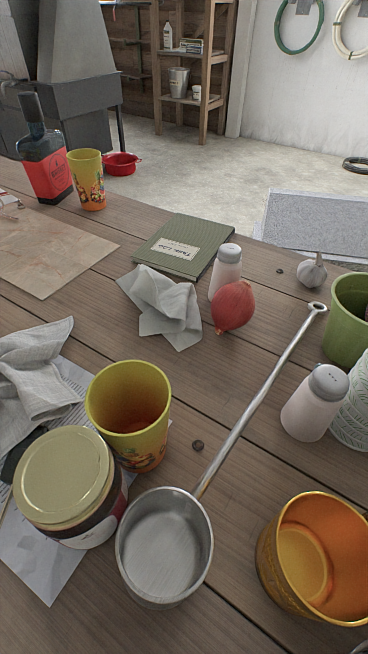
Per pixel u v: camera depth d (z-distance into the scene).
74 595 0.281
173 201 2.717
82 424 0.393
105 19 4.054
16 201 0.816
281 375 0.451
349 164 3.264
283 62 3.332
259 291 0.580
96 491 0.224
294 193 2.019
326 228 1.993
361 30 2.878
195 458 0.367
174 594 0.276
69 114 2.562
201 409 0.411
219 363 0.464
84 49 2.423
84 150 0.743
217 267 0.496
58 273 0.603
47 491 0.225
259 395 0.389
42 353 0.434
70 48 2.330
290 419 0.372
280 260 0.651
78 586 0.286
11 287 0.576
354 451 0.376
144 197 2.762
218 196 2.801
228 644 0.262
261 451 0.374
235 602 0.280
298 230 2.016
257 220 2.507
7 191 0.856
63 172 0.801
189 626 0.269
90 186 0.737
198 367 0.458
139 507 0.295
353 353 0.429
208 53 3.137
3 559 0.298
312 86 3.325
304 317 0.534
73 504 0.219
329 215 1.988
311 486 0.348
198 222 0.724
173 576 0.286
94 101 2.711
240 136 4.043
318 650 0.260
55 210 0.785
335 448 0.378
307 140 3.661
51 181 0.762
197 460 0.366
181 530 0.315
